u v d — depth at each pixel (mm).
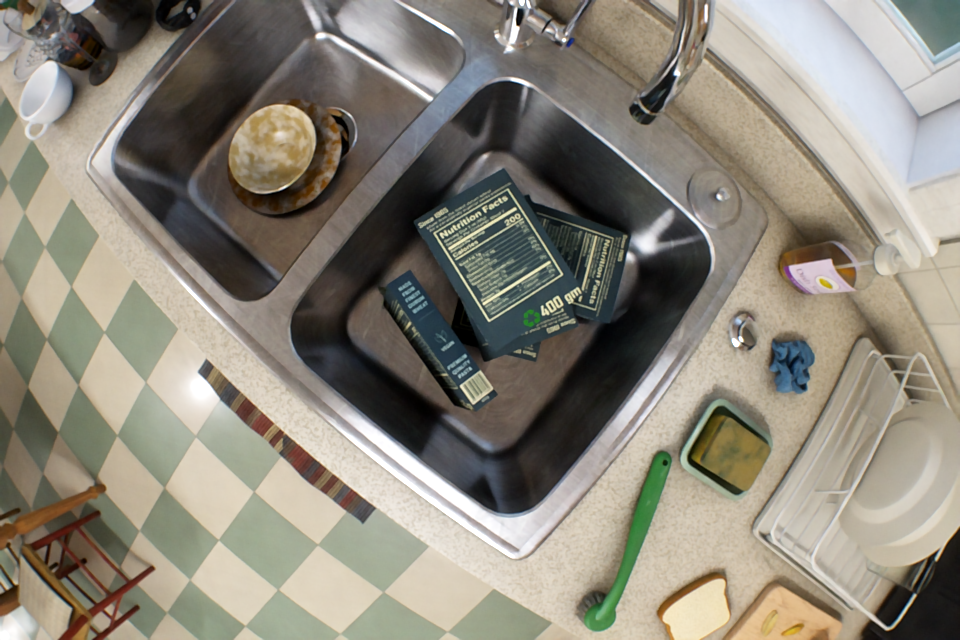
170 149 566
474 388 504
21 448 1338
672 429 451
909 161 277
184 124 558
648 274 616
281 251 645
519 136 585
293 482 1346
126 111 461
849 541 439
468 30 465
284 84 656
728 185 451
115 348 1359
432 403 635
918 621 337
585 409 521
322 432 450
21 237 1375
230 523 1338
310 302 484
